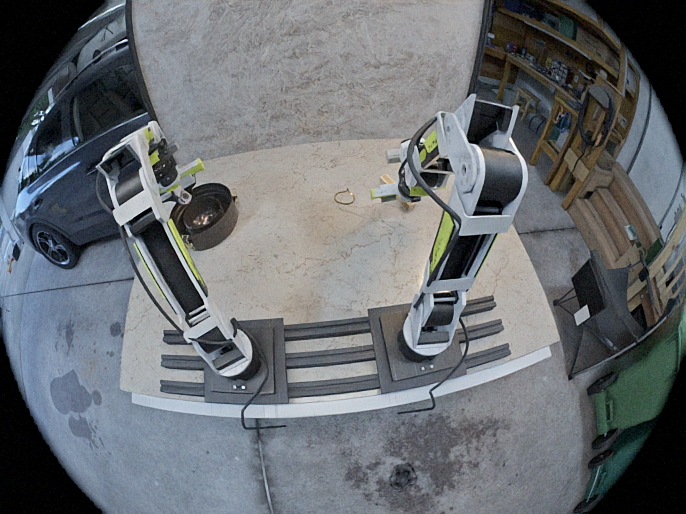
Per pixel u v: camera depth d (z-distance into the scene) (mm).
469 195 249
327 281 667
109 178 265
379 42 664
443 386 526
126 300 1490
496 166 219
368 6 548
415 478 988
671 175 727
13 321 1033
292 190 839
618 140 1573
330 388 501
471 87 792
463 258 377
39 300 1372
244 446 1074
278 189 843
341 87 802
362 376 515
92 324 1355
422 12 561
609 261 1461
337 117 905
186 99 714
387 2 534
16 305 1209
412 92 835
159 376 513
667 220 1018
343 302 637
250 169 906
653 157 1041
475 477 948
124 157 341
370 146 973
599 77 942
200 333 375
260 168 907
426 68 750
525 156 2430
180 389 477
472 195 242
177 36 497
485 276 672
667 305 502
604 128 1127
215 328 395
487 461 993
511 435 1057
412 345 461
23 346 954
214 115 802
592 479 578
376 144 981
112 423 985
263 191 840
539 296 633
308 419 1178
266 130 905
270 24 565
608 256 1476
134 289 641
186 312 398
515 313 610
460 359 521
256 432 1124
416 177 263
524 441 1019
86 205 1183
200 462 985
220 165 930
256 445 1084
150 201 296
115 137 934
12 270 1523
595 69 1443
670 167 700
